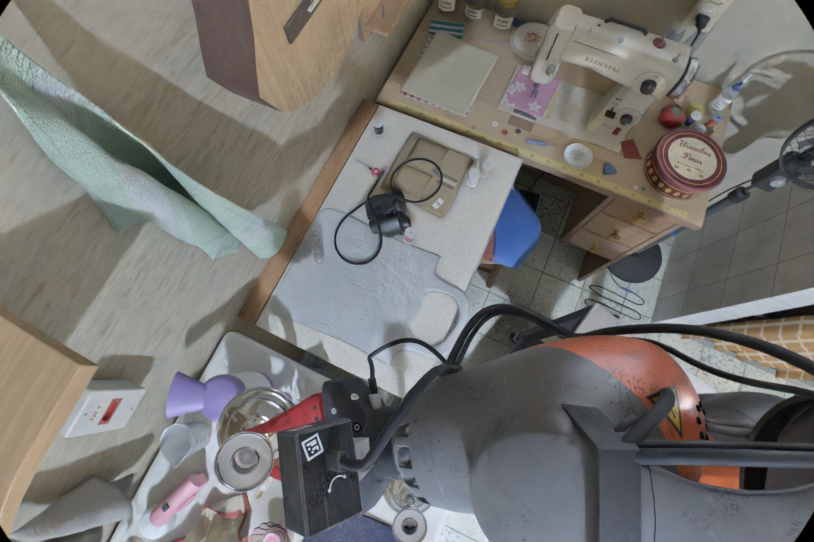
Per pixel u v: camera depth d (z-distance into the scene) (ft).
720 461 0.489
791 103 3.449
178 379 2.144
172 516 2.449
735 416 1.563
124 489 2.310
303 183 3.153
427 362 2.873
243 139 2.213
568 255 5.792
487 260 4.279
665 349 0.843
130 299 1.898
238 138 2.168
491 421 0.724
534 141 3.471
